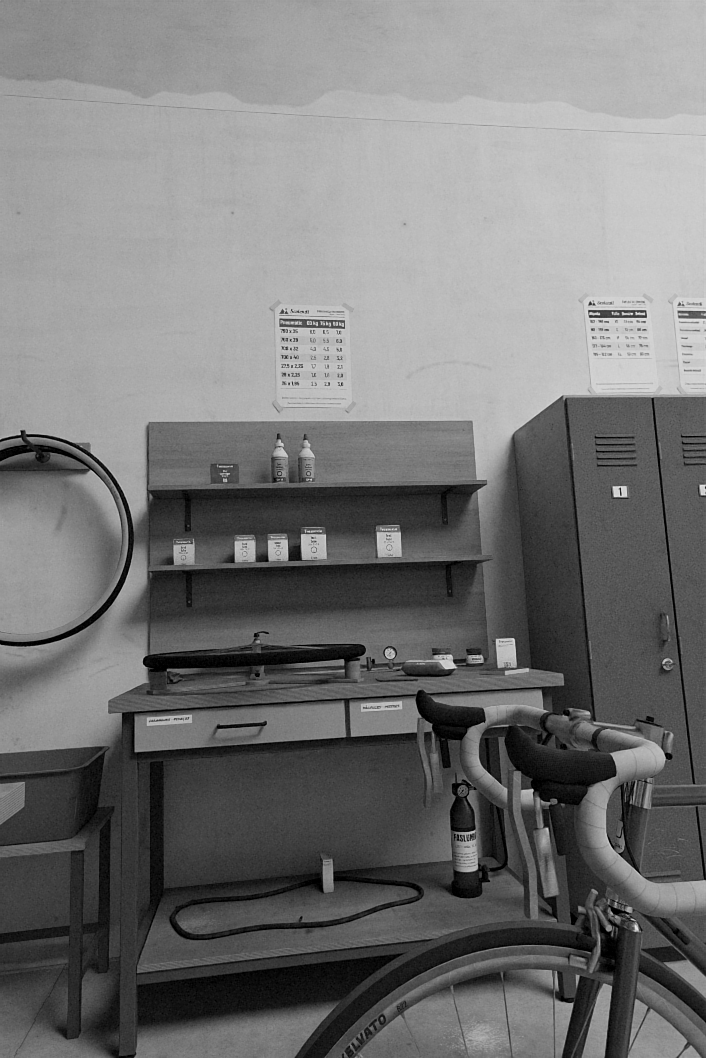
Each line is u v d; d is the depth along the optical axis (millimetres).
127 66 2876
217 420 2727
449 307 2925
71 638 2544
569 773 682
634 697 2284
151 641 2563
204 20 2950
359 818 2595
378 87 3019
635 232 3093
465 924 2032
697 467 2428
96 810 2346
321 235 2891
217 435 2700
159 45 2907
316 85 2980
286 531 2686
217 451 2692
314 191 2914
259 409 2755
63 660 2531
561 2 3200
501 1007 2008
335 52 3013
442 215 2978
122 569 2432
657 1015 1944
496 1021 1941
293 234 2875
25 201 2742
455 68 3082
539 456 2626
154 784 2431
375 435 2787
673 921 882
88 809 2223
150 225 2798
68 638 2543
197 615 2598
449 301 2929
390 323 2880
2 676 2496
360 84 3009
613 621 2310
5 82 2796
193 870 2494
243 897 2281
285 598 2650
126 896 1898
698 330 3067
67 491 2613
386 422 2800
